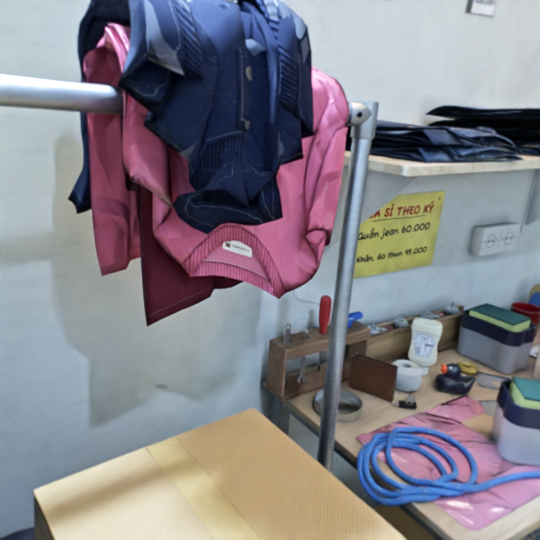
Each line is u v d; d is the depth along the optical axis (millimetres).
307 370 1409
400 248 1503
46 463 1089
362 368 1309
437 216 1551
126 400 1147
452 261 1660
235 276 781
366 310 1504
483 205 1659
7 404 1009
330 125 785
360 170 920
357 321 1407
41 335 1003
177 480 743
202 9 623
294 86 643
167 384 1194
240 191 651
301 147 679
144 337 1124
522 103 1606
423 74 1351
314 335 1306
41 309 988
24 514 1098
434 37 1334
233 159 635
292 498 724
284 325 1343
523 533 963
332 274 1385
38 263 961
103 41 652
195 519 681
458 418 1253
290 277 838
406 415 1246
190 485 735
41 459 1081
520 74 1559
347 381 1370
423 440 1145
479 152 1033
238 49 607
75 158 943
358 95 1255
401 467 1073
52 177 931
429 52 1340
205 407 1276
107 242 790
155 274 730
